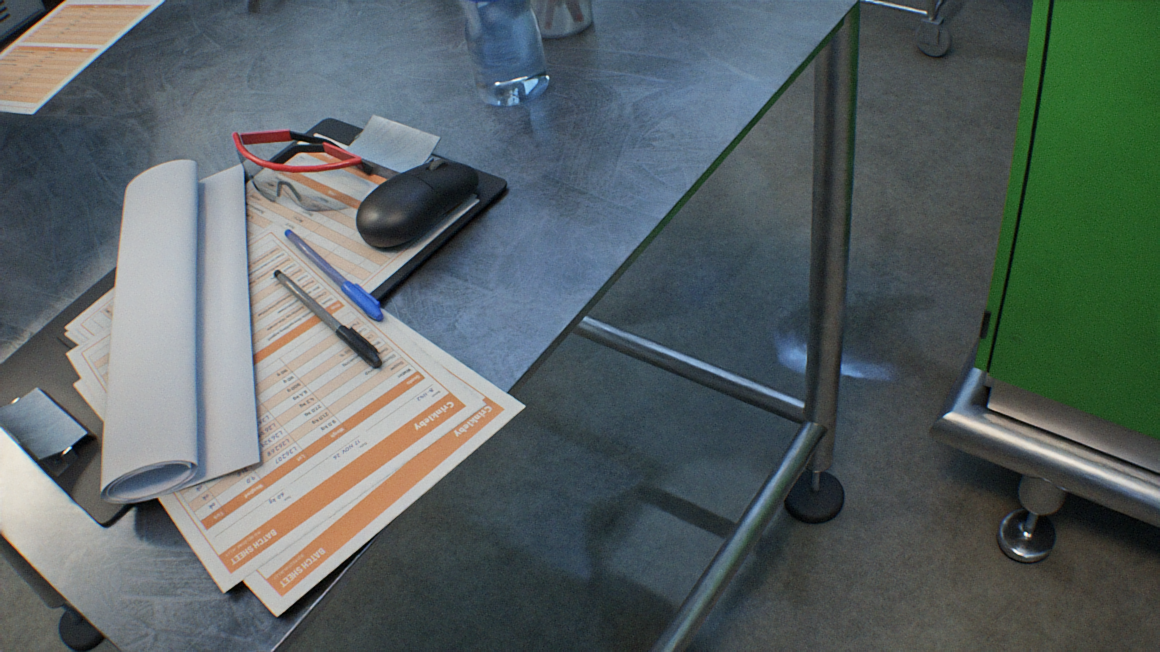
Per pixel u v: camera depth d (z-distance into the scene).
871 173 2.298
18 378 0.779
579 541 1.711
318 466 0.673
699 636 1.556
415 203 0.806
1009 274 1.287
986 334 1.373
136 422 0.677
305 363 0.743
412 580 1.694
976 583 1.544
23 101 1.139
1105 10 0.981
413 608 1.654
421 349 0.739
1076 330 1.271
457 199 0.835
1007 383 1.421
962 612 1.512
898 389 1.849
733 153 2.411
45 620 1.696
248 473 0.675
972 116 2.410
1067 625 1.459
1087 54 1.027
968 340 1.908
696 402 1.893
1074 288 1.233
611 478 1.796
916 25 2.738
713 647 1.539
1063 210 1.174
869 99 2.506
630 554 1.680
